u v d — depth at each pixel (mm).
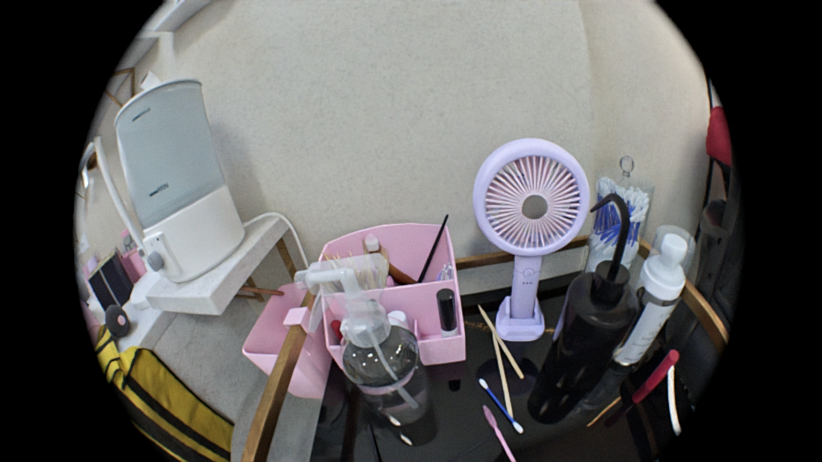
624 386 157
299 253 374
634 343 160
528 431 161
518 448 149
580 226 193
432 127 288
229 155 297
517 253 226
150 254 163
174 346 224
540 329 258
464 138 294
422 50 243
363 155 305
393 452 169
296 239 344
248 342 247
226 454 200
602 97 347
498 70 251
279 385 156
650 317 142
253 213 341
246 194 326
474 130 289
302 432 457
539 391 195
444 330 238
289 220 347
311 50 238
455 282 248
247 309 423
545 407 177
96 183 281
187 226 187
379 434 188
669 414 92
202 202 201
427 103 274
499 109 275
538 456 135
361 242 294
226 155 296
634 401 135
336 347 244
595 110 362
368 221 348
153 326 195
